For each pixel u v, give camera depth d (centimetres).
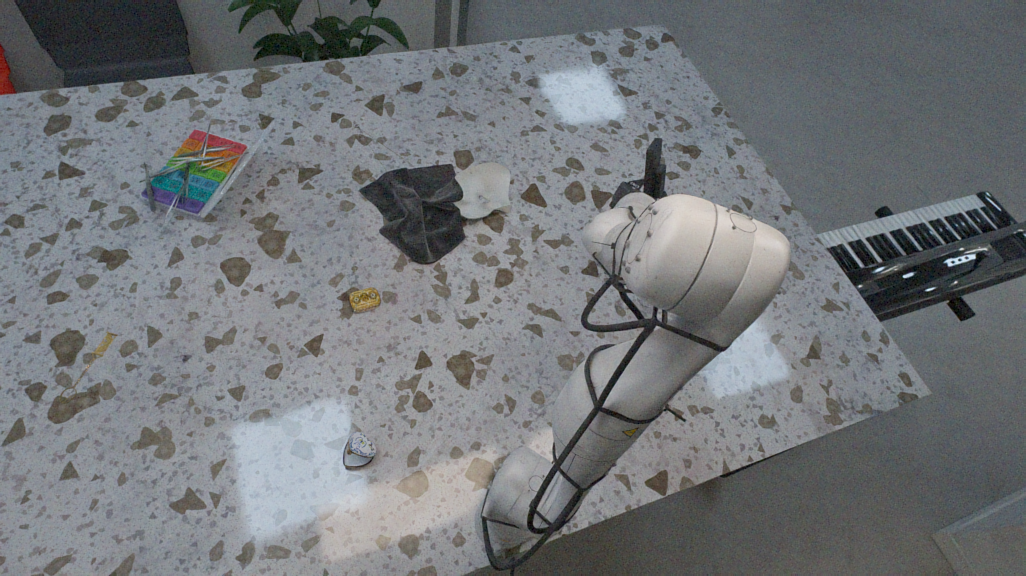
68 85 187.3
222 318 109.0
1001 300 260.0
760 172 150.7
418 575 91.8
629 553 182.2
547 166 141.0
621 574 178.7
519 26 311.8
